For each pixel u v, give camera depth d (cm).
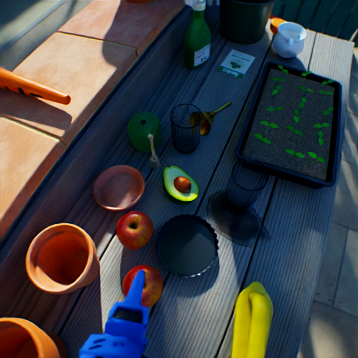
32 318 43.7
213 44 78.1
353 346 112.2
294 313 43.9
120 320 29.0
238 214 52.5
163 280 47.0
